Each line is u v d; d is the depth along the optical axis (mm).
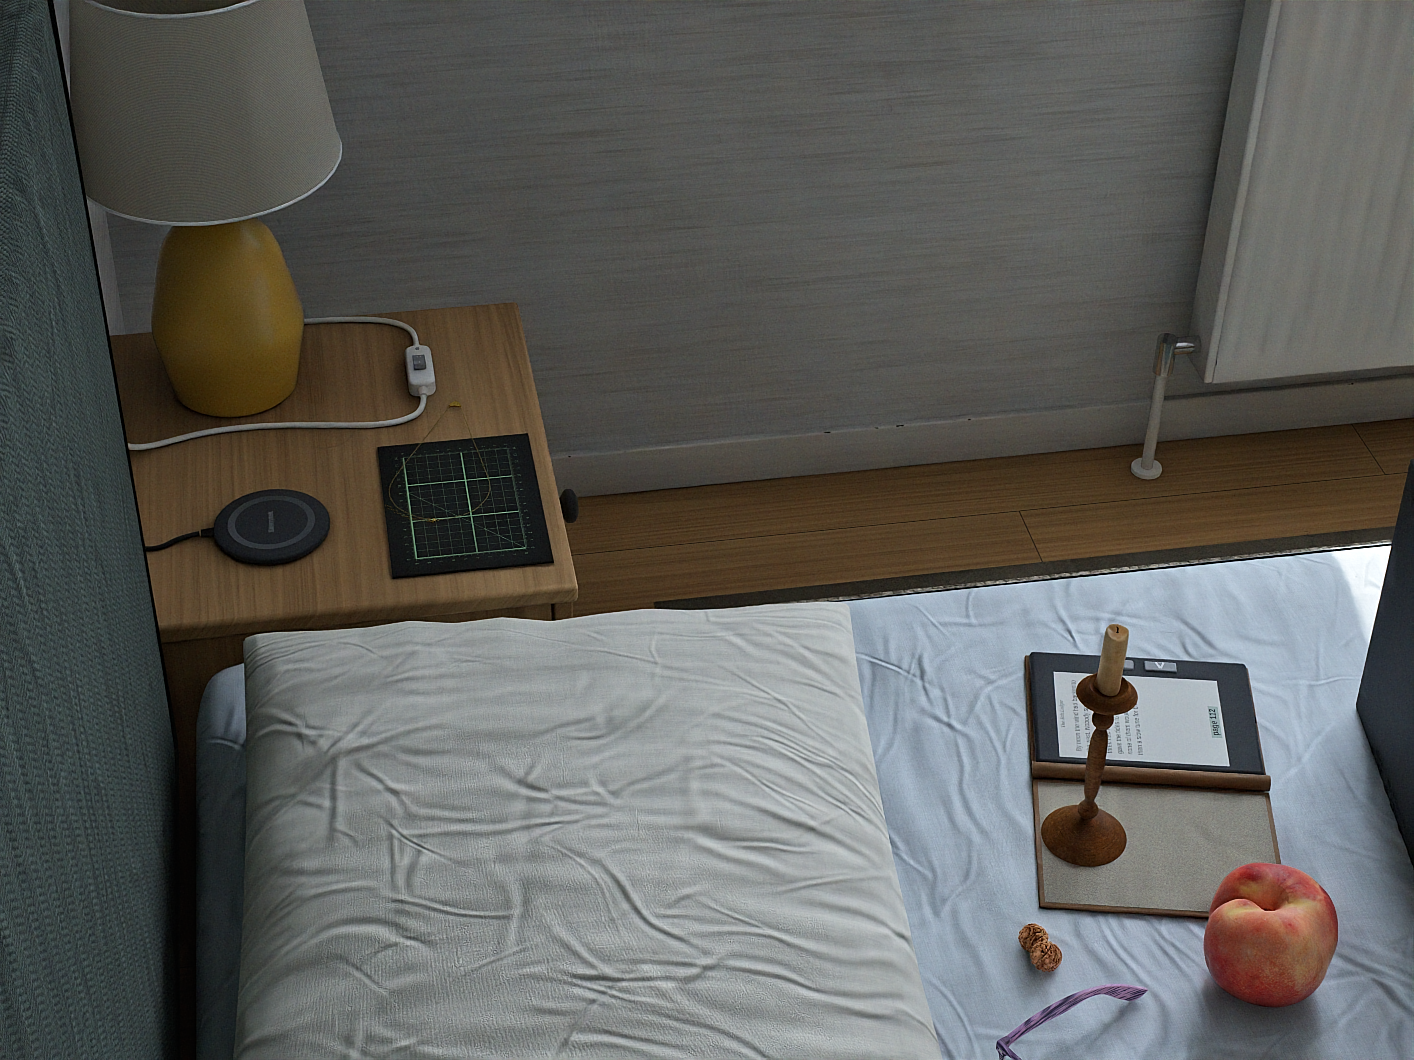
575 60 2521
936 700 1765
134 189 1887
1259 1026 1524
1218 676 1774
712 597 2726
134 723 1465
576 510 2123
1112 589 1872
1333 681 1791
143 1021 1373
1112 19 2606
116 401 1647
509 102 2538
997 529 2836
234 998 1535
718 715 1567
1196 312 2821
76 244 1452
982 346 2852
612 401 2806
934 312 2809
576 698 1579
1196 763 1699
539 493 2003
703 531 2824
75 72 1882
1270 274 2738
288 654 1660
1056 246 2781
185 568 1922
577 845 1450
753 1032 1359
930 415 2903
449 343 2186
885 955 1436
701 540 2810
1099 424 2944
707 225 2678
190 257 2000
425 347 2151
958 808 1675
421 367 2119
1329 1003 1541
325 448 2054
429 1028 1351
